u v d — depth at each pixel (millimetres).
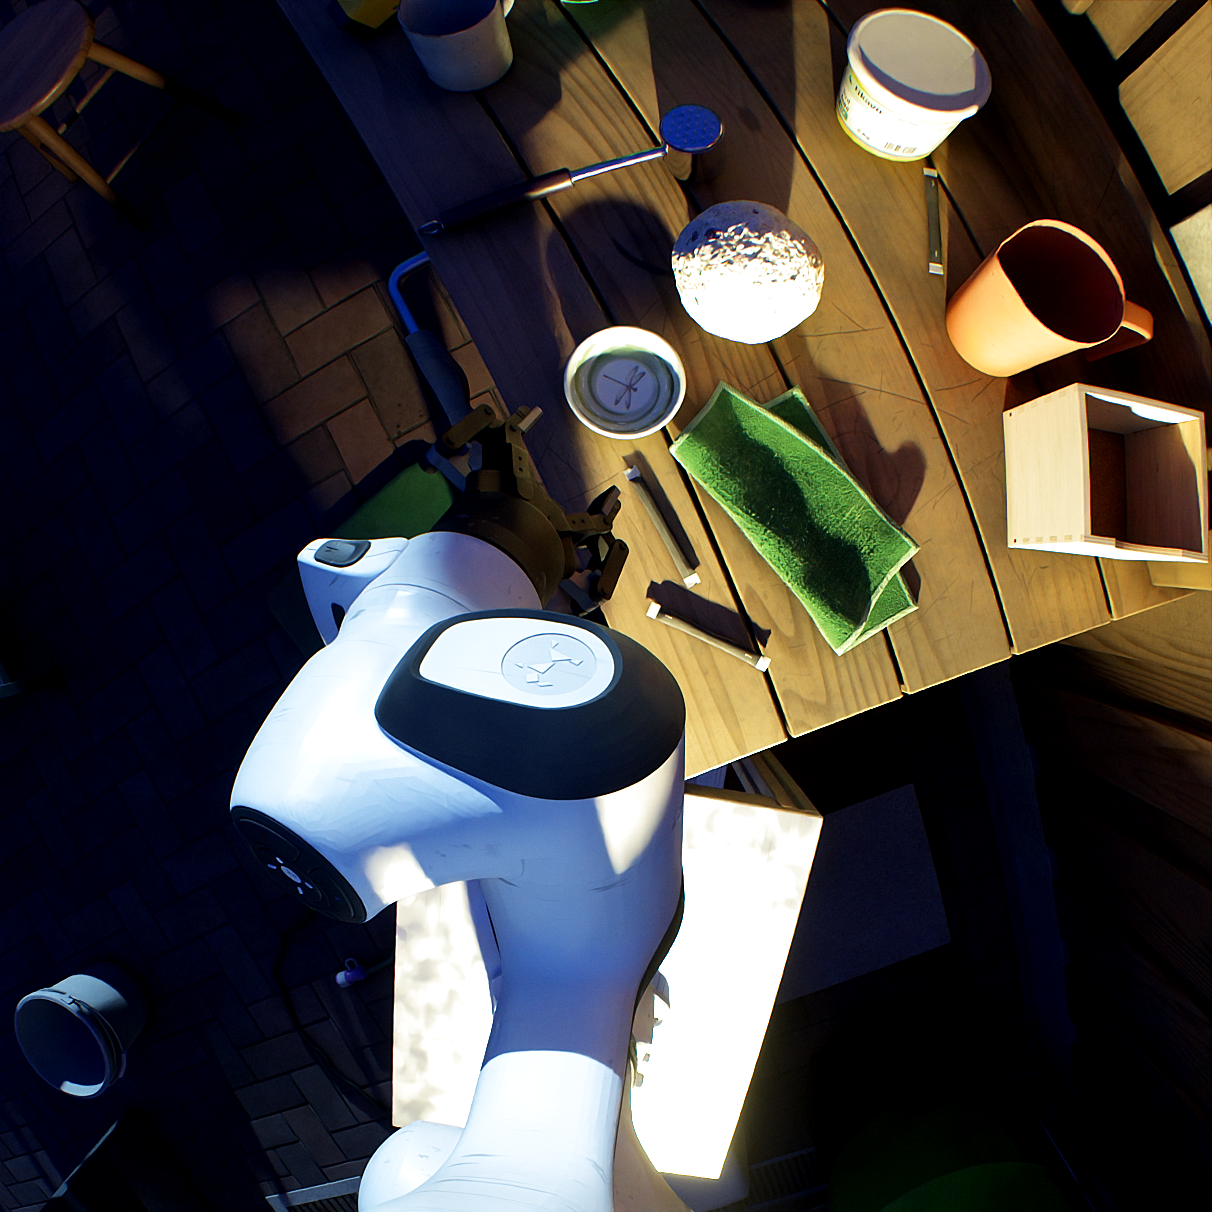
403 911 774
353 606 323
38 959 1848
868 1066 1496
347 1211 2060
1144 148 272
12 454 1294
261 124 960
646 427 523
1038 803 1187
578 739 242
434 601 308
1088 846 1029
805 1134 1768
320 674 286
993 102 341
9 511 1351
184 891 1696
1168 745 706
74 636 1464
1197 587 456
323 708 275
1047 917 1318
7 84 588
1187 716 666
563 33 379
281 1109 1934
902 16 272
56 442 1281
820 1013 1627
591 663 255
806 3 333
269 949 1731
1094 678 855
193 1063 1912
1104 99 267
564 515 407
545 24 375
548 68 399
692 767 652
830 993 1604
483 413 387
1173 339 356
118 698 1515
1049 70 263
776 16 346
